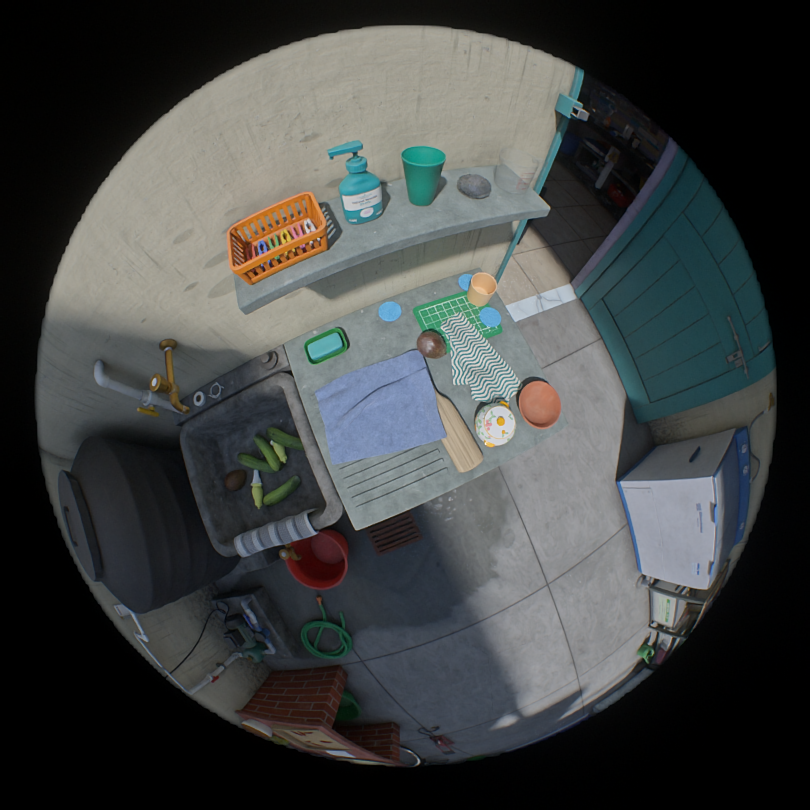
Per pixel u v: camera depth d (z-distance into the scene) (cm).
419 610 133.1
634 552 136.5
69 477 35.3
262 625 114.5
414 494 77.6
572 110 29.3
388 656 124.6
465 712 108.2
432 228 44.2
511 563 139.4
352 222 43.5
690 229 65.8
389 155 41.4
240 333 72.0
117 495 48.7
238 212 38.8
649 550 119.0
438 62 21.3
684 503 88.4
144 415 77.0
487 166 49.7
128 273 32.9
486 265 95.4
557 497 147.8
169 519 65.0
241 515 93.0
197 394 82.2
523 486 149.6
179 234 34.8
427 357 82.6
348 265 44.5
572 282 177.6
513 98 30.8
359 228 44.1
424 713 109.1
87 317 30.8
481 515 146.2
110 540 40.3
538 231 192.1
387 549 141.9
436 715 108.1
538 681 113.9
